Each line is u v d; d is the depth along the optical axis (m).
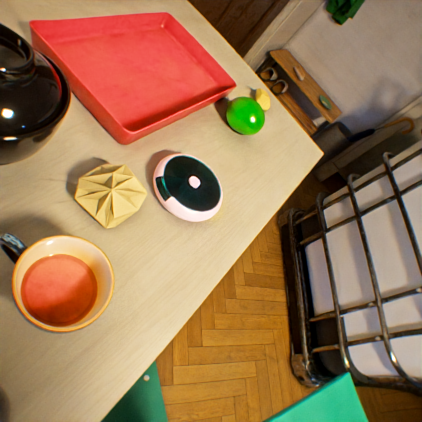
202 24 0.595
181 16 0.563
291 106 2.160
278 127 0.558
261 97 0.535
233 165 0.426
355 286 1.288
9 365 0.187
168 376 1.080
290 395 1.321
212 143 0.424
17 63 0.189
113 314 0.242
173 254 0.300
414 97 1.802
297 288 1.532
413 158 1.229
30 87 0.193
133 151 0.336
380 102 1.938
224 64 0.559
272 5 1.395
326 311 1.373
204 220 0.345
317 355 1.403
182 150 0.382
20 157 0.218
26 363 0.192
